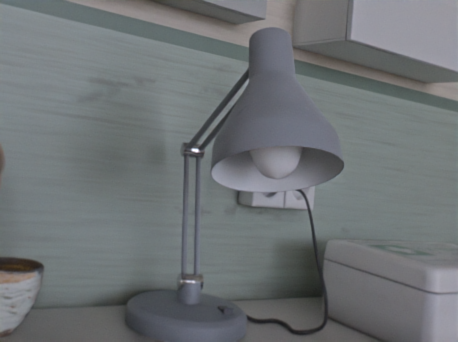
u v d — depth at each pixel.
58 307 0.802
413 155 1.237
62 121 0.816
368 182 1.157
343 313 0.884
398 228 1.201
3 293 0.631
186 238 0.799
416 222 1.233
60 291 0.805
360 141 1.149
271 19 1.035
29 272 0.650
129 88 0.876
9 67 0.779
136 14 0.888
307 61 1.079
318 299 1.031
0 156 0.420
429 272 0.775
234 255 0.970
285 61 0.629
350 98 1.138
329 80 1.108
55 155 0.809
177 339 0.702
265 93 0.591
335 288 0.903
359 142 1.147
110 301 0.845
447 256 0.910
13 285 0.635
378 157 1.176
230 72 0.981
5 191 0.770
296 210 1.049
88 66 0.841
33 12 0.800
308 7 1.037
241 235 0.979
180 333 0.702
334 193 1.103
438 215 1.276
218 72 0.967
